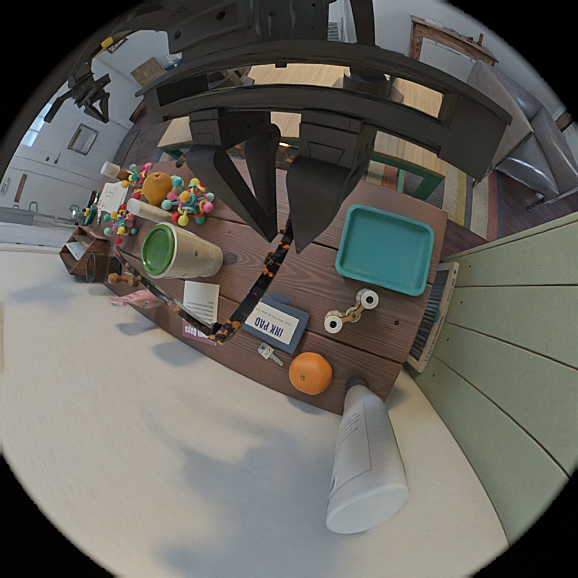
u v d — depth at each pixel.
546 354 0.134
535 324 0.180
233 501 0.124
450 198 0.942
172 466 0.136
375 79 0.285
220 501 0.119
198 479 0.135
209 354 0.392
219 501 0.119
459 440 0.266
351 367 0.329
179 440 0.175
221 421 0.238
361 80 0.294
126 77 0.937
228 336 0.093
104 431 0.123
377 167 1.045
